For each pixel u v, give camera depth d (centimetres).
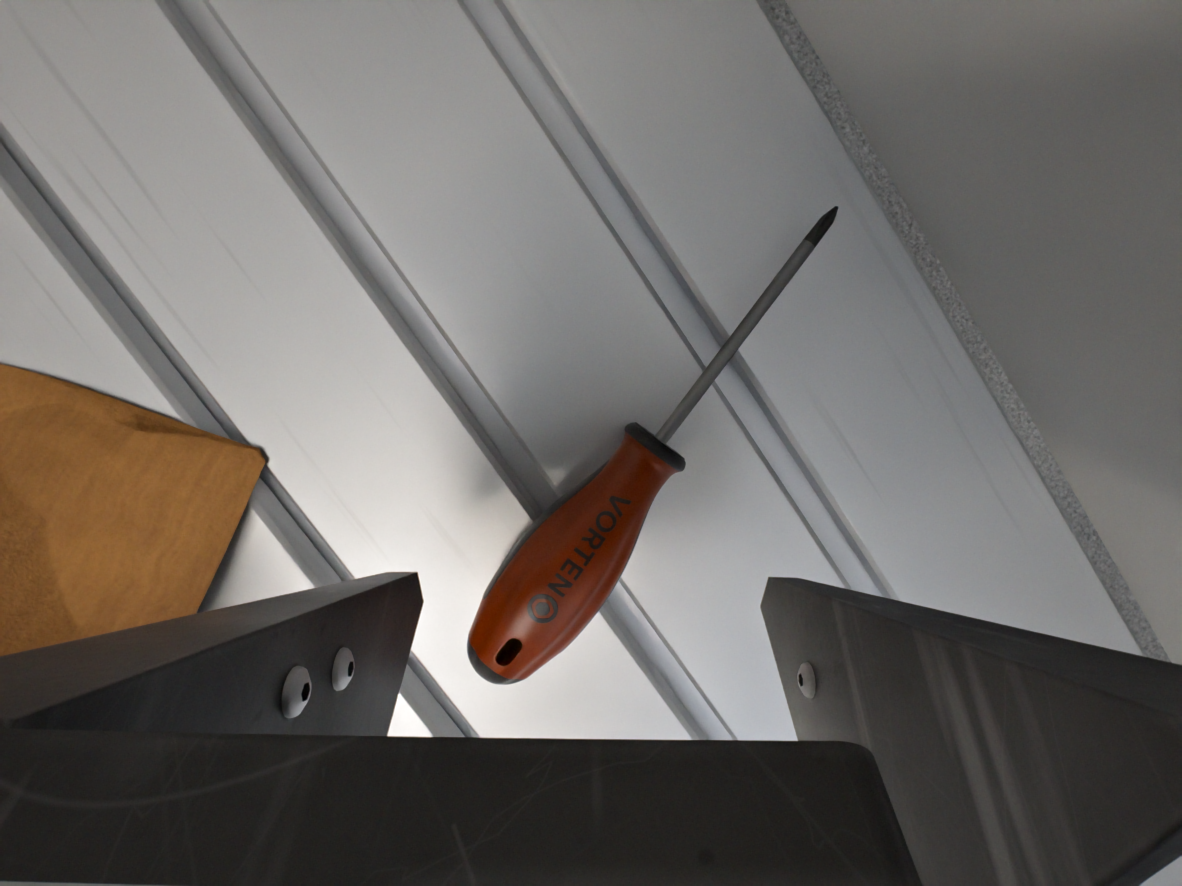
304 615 7.7
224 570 16.9
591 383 16.3
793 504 16.9
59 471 15.1
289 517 17.7
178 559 15.5
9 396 15.6
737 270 15.9
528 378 16.3
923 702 7.2
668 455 14.5
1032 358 14.9
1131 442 13.6
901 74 13.0
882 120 14.5
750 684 17.6
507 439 17.7
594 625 17.3
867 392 16.4
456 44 15.1
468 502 16.7
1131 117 9.3
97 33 14.9
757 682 17.6
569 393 16.3
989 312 15.3
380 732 10.8
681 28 15.1
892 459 16.7
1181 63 8.2
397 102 15.3
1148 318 11.2
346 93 15.2
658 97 15.3
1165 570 15.2
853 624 9.1
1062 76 9.9
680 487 16.7
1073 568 17.2
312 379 16.2
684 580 17.1
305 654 7.8
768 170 15.6
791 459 17.9
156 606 15.2
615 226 16.9
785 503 16.8
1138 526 15.2
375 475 16.6
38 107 15.2
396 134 15.4
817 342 16.2
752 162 15.6
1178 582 15.1
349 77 15.2
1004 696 5.8
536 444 16.5
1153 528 14.7
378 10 14.9
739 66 15.2
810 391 16.4
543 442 16.5
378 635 10.6
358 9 14.9
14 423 15.4
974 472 16.8
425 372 16.2
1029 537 17.0
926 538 17.0
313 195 16.7
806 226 15.8
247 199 15.5
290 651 7.4
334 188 16.7
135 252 15.7
